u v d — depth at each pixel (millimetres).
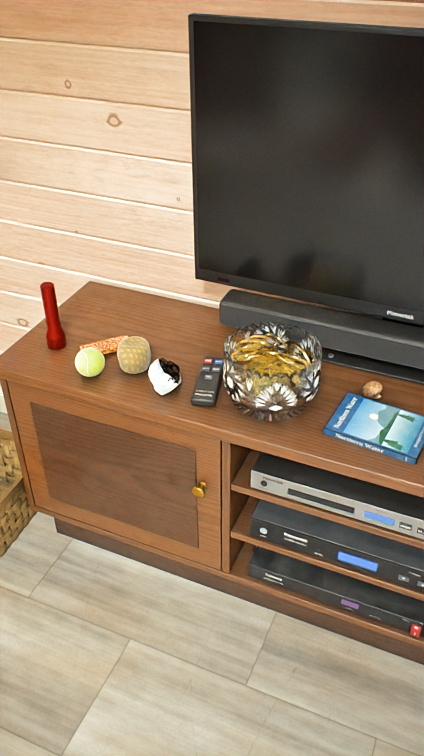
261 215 1478
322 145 1342
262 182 1436
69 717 1548
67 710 1561
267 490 1484
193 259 1772
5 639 1707
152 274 1852
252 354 1423
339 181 1368
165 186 1687
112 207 1785
